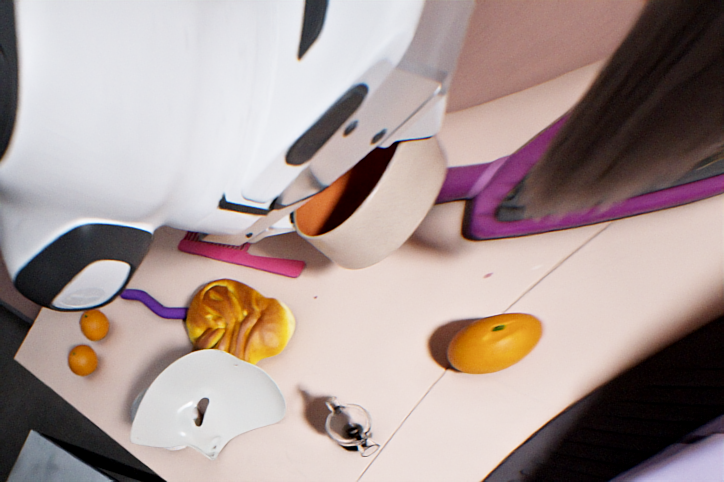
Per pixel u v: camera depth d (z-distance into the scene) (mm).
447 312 445
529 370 406
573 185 321
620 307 396
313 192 325
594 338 396
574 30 443
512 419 402
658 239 401
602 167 315
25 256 270
